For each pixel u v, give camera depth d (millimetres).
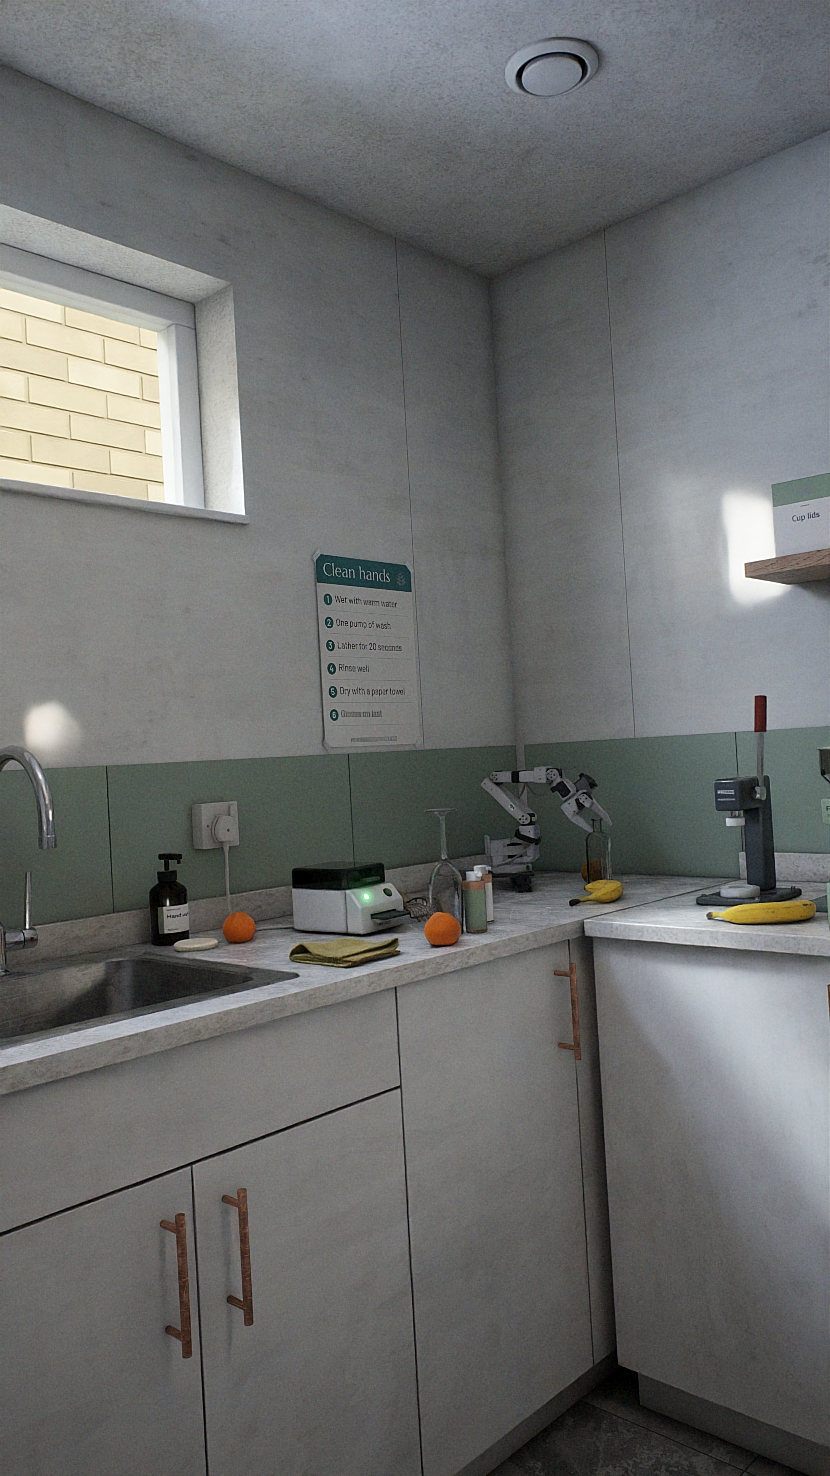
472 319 2822
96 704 1972
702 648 2487
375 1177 1609
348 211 2488
